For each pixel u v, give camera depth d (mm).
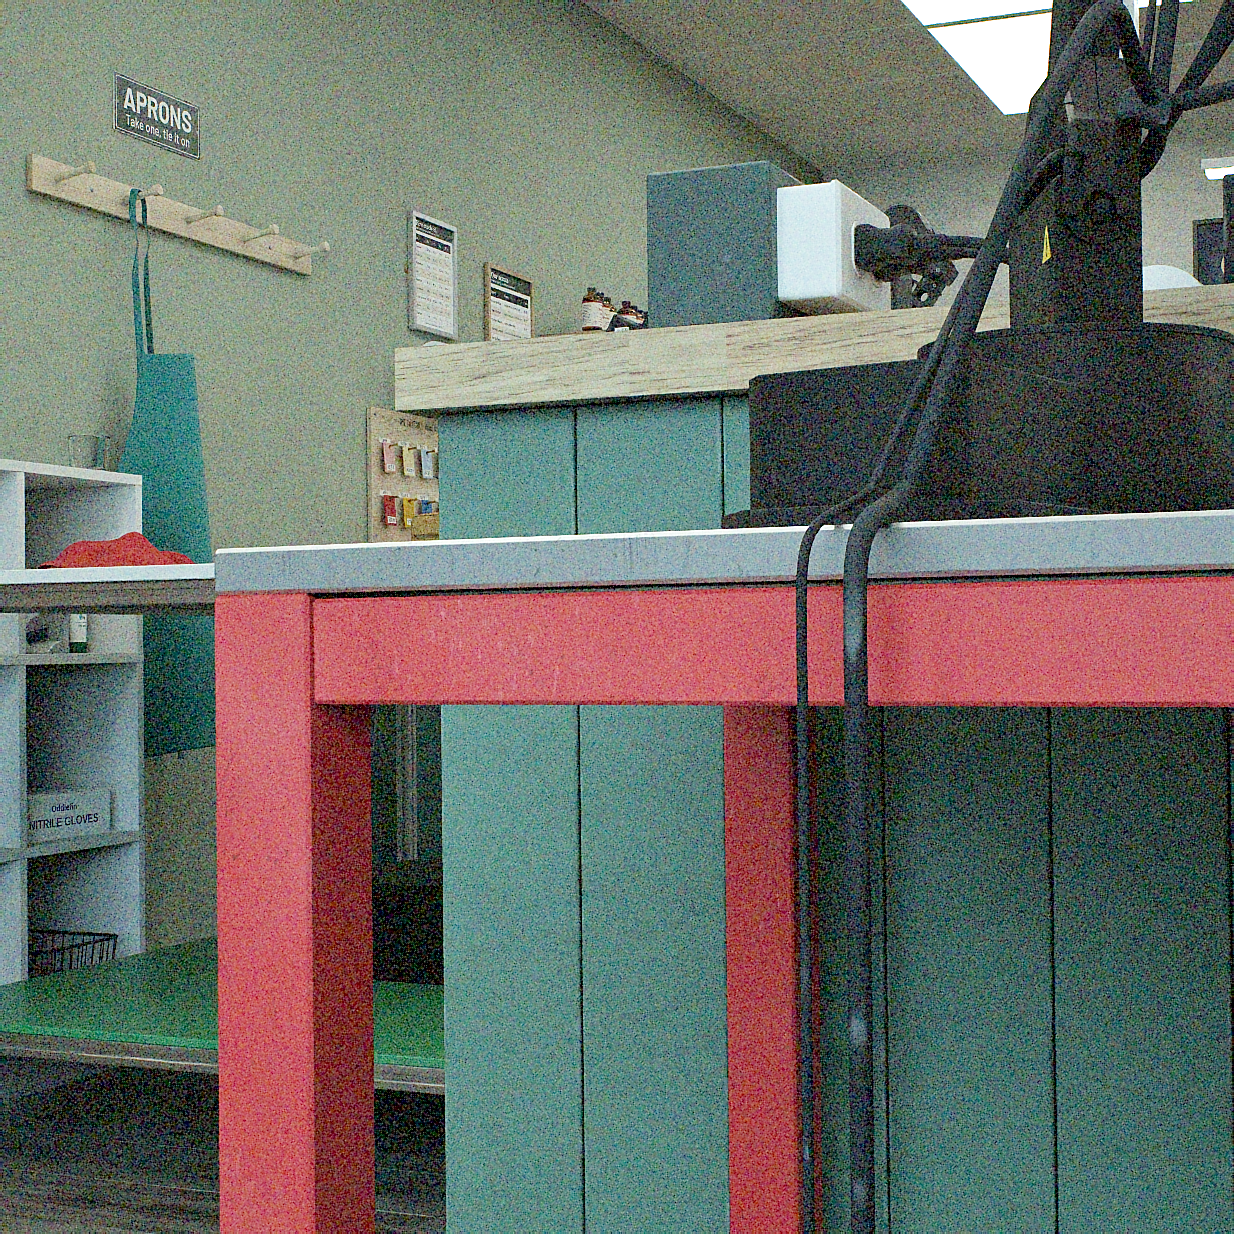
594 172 6368
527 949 1217
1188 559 546
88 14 4039
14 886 3304
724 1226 1166
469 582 646
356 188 5002
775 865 1071
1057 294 758
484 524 1231
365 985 701
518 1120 1219
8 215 3808
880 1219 1130
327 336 4863
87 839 3459
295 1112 674
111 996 2971
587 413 1205
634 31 6624
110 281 4090
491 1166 1225
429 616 655
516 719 1222
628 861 1192
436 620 654
